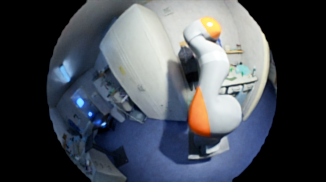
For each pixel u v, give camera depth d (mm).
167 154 948
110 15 491
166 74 803
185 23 744
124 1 331
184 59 1038
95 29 550
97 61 1932
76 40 317
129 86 1175
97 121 1992
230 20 335
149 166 791
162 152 1011
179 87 1072
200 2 360
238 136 531
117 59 869
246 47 380
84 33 382
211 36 218
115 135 1701
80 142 559
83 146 462
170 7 574
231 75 652
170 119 1473
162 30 810
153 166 781
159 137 1319
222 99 182
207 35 220
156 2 550
